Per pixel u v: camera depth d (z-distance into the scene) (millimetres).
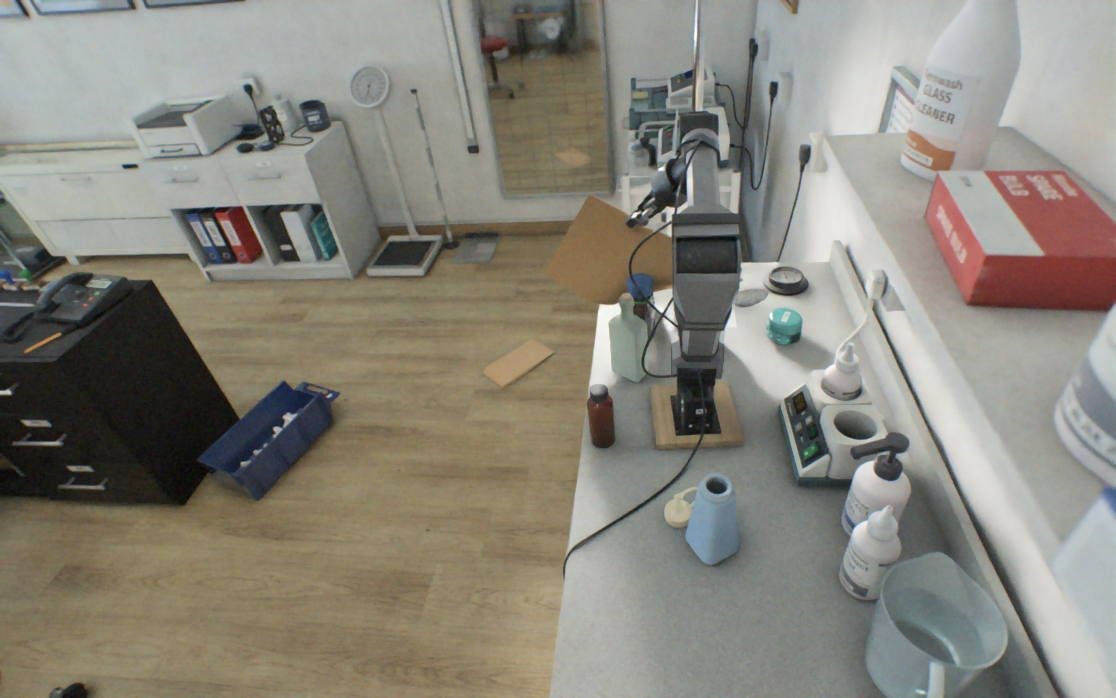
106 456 2010
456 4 2799
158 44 3086
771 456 1010
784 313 1230
